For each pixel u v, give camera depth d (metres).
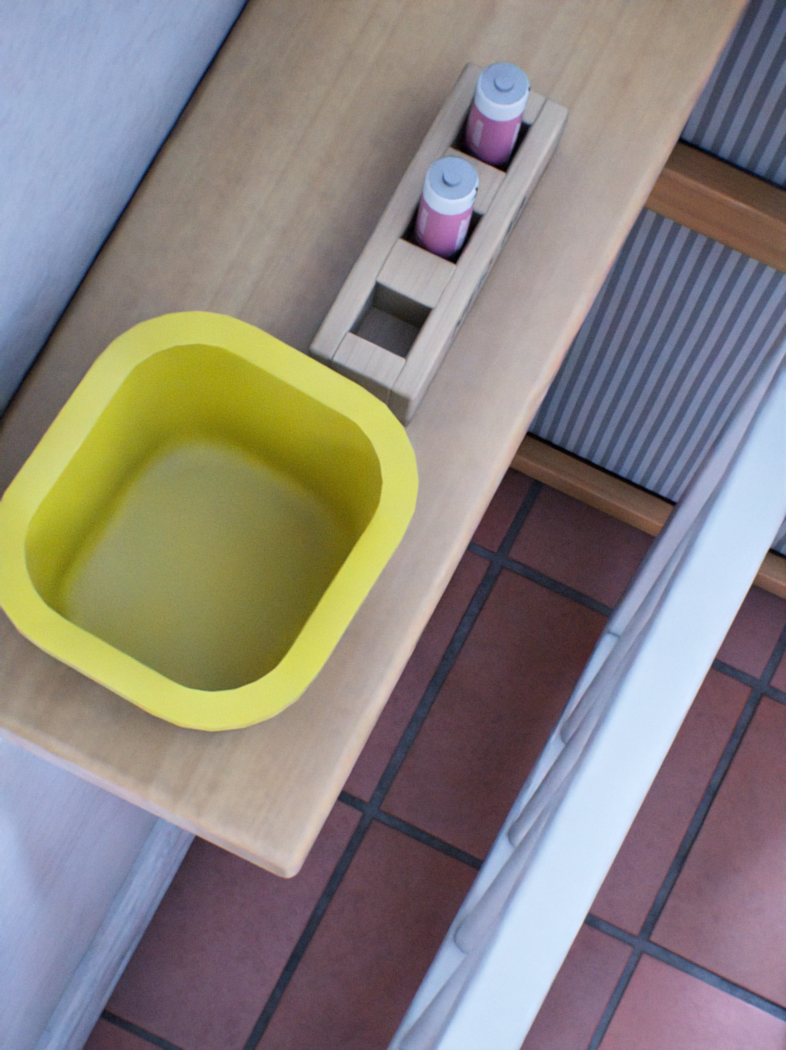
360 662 0.684
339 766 0.675
